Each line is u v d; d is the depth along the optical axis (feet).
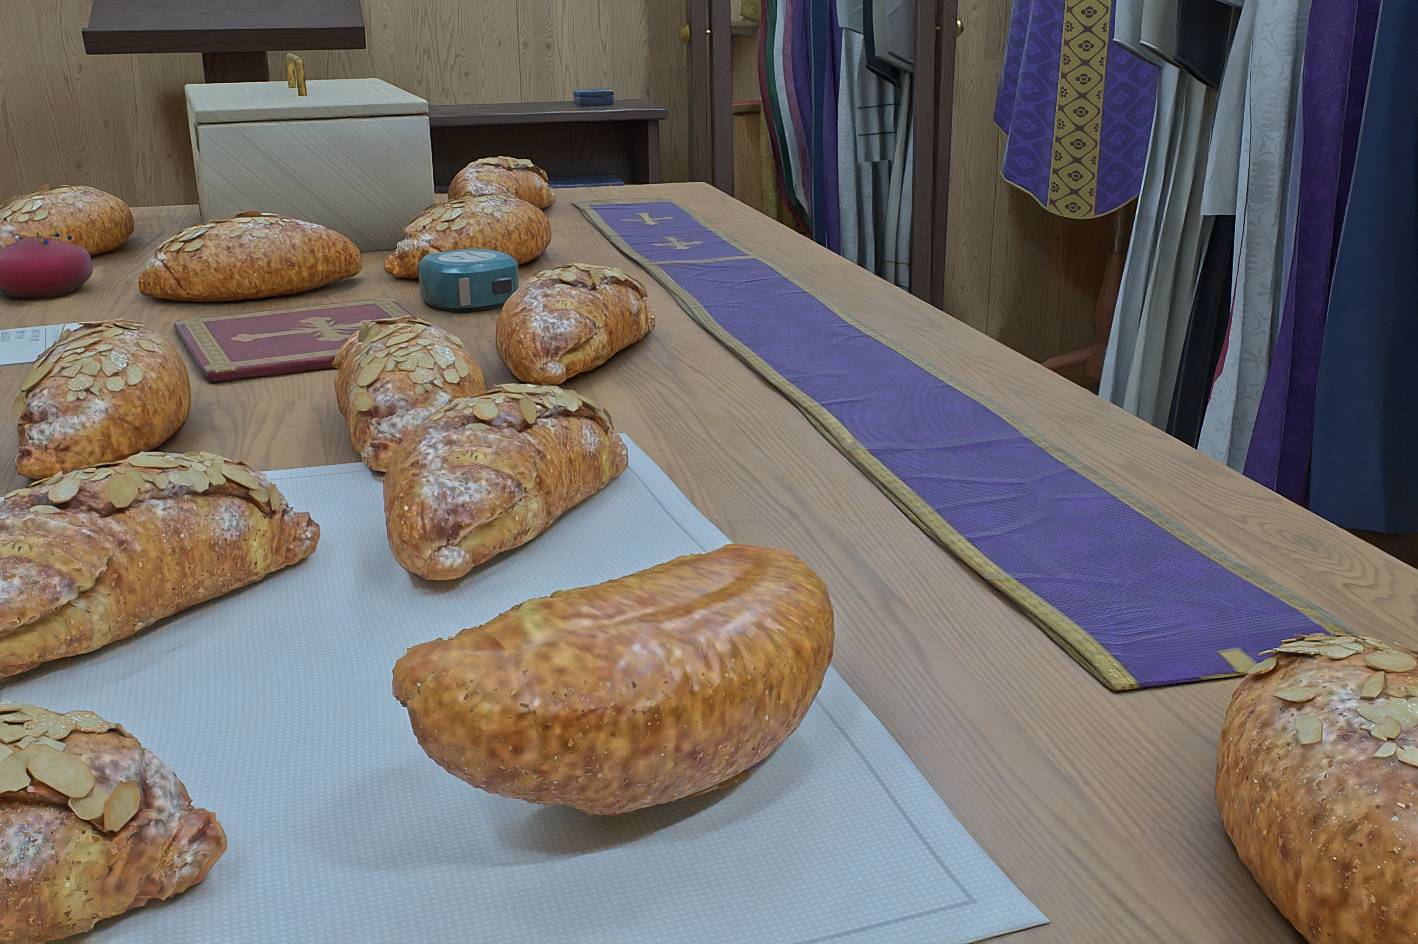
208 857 1.285
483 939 1.235
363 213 4.200
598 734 1.251
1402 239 6.969
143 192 10.257
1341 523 7.474
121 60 9.941
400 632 1.808
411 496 1.906
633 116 9.890
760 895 1.291
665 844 1.368
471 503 1.914
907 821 1.399
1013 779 1.475
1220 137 8.002
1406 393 7.283
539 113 9.723
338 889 1.304
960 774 1.485
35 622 1.667
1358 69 7.149
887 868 1.327
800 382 2.836
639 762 1.271
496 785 1.256
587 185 10.035
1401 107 6.738
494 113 9.655
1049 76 10.433
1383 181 6.854
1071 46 10.201
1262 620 1.796
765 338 3.175
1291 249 7.423
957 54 11.490
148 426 2.423
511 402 2.096
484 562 1.958
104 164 10.130
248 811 1.426
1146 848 1.359
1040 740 1.549
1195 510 2.197
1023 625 1.819
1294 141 7.314
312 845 1.370
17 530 1.688
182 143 10.217
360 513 2.204
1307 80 7.204
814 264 4.025
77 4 9.758
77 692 1.664
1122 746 1.536
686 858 1.346
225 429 2.618
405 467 1.961
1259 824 1.239
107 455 2.358
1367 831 1.131
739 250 4.159
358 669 1.714
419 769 1.499
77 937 1.242
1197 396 8.802
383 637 1.795
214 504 1.856
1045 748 1.533
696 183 5.544
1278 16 7.423
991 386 2.850
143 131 10.125
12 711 1.279
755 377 2.924
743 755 1.359
